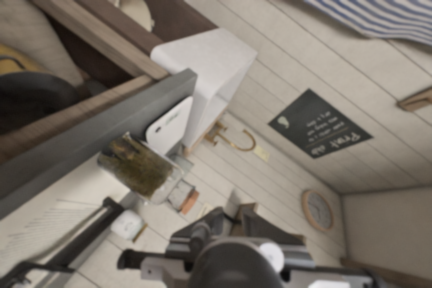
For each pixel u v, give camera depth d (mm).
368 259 877
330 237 992
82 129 180
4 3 374
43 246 226
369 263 863
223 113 1110
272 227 120
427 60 543
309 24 633
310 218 968
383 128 765
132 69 336
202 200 778
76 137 173
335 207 1167
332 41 634
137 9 744
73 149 166
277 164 1155
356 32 582
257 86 955
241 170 983
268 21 695
